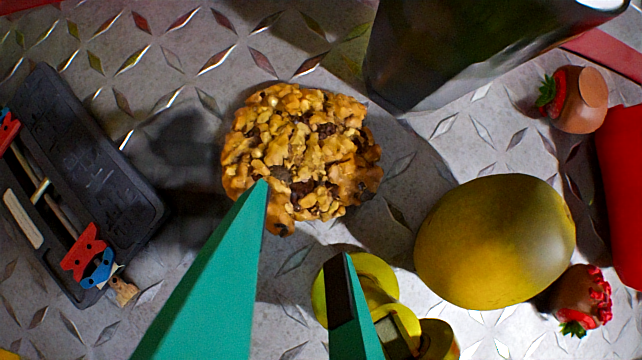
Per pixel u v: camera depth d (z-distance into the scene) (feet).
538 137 0.669
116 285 0.540
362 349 0.301
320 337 0.610
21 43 0.573
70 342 0.564
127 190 0.551
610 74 0.707
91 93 0.589
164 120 0.598
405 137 0.639
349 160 0.575
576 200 0.673
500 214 0.398
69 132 0.541
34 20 0.578
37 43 0.578
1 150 0.508
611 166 0.573
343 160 0.575
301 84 0.626
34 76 0.530
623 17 0.481
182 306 0.165
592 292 0.530
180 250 0.595
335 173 0.574
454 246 0.439
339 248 0.620
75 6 0.590
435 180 0.641
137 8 0.603
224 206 0.605
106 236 0.541
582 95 0.509
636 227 0.522
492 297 0.423
